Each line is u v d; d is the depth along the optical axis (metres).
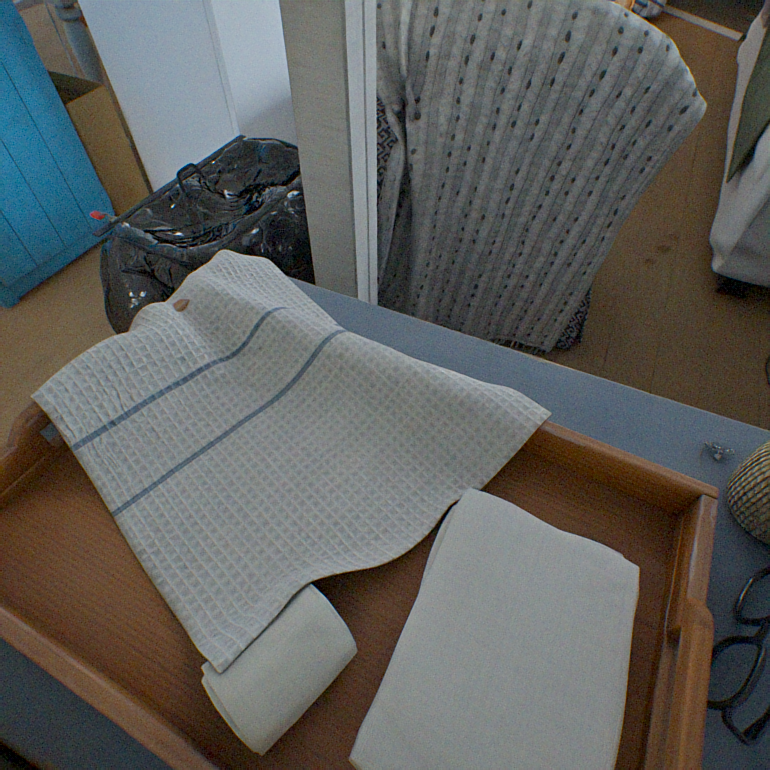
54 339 1.602
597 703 0.297
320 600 0.310
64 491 0.410
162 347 0.450
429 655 0.311
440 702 0.295
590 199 1.161
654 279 1.803
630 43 0.967
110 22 1.608
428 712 0.292
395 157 1.178
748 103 2.038
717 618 0.363
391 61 1.054
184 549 0.379
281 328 0.471
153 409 0.438
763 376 1.524
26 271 1.676
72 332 1.622
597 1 0.980
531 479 0.419
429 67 1.044
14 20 1.427
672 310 1.703
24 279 1.698
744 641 0.334
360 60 0.656
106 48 1.697
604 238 1.244
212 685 0.281
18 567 0.373
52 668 0.297
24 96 1.507
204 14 1.387
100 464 0.412
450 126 1.108
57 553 0.379
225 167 1.047
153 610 0.354
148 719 0.282
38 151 1.589
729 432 0.462
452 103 1.078
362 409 0.448
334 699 0.321
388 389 0.441
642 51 0.966
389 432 0.439
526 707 0.294
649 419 0.470
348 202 0.776
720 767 0.312
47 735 0.319
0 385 1.486
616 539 0.387
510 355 0.519
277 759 0.303
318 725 0.313
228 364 0.479
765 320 1.674
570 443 0.400
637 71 0.978
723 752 0.316
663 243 1.936
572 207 1.190
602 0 0.986
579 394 0.488
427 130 1.113
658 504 0.400
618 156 1.096
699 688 0.280
